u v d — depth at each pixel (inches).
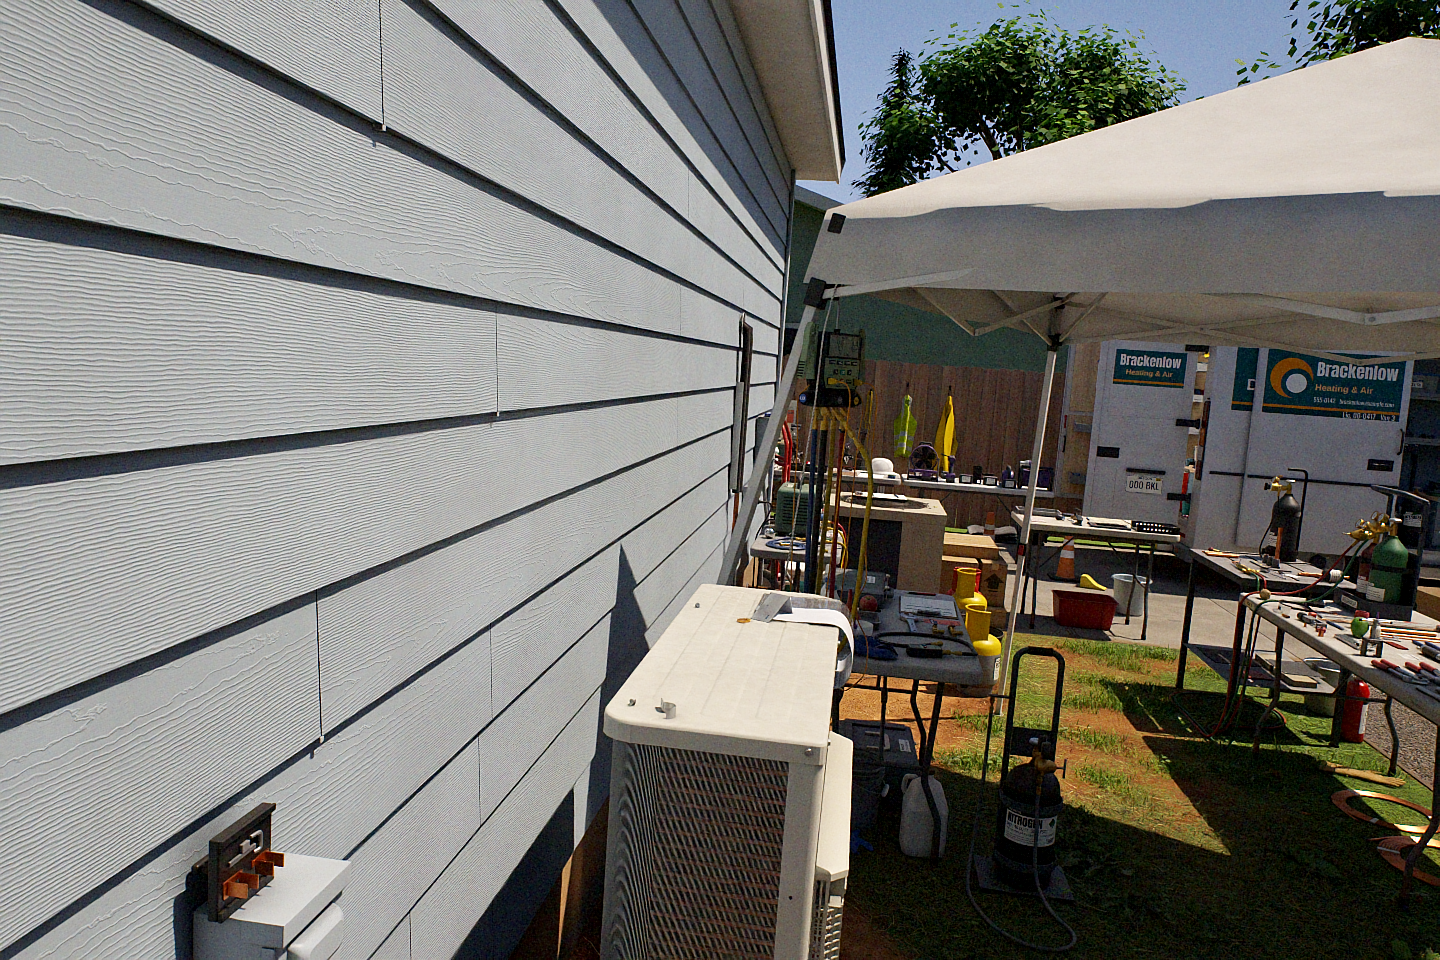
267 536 41.95
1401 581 180.21
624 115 93.48
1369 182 80.28
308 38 41.77
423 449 56.58
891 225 99.42
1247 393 339.28
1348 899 140.02
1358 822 165.95
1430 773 191.21
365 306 48.79
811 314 104.34
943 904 130.24
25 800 30.68
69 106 30.04
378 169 48.85
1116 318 178.51
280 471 42.78
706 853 58.00
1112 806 165.16
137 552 34.48
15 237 28.79
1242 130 102.84
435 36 53.86
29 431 29.39
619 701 60.57
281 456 42.84
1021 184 98.92
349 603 49.69
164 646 35.91
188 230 35.34
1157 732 202.59
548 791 86.94
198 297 36.64
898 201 101.44
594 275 87.77
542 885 87.35
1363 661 150.30
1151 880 141.27
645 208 105.14
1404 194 75.70
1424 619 183.56
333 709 48.40
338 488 47.52
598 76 84.33
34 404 29.54
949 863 141.62
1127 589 303.29
